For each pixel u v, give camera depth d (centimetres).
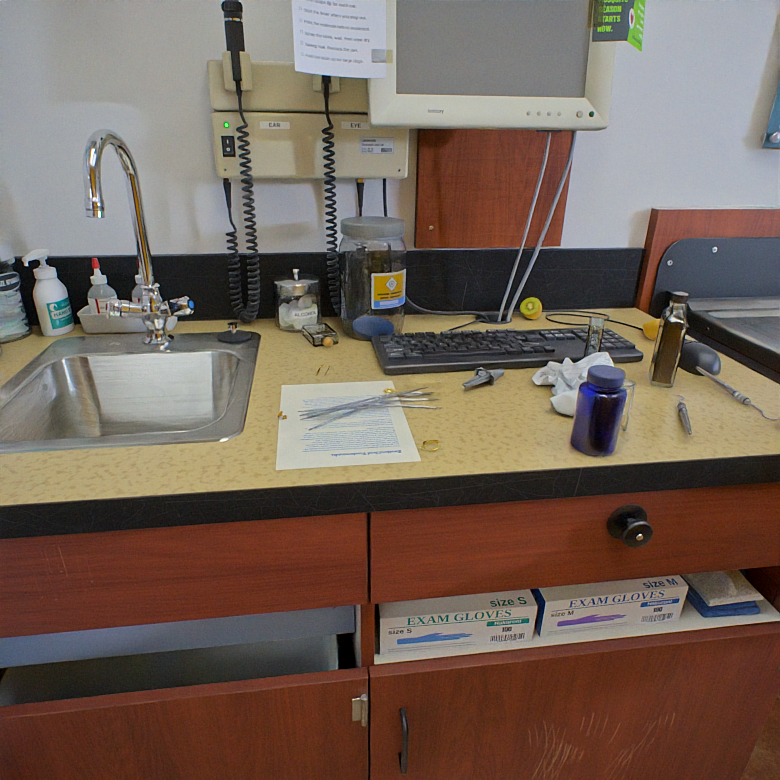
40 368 90.6
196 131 101.8
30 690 88.9
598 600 81.3
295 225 110.8
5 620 64.5
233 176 99.3
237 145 97.2
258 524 63.7
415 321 115.4
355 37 83.1
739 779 99.7
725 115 113.2
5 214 103.2
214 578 66.0
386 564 68.5
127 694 73.6
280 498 61.9
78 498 59.2
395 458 67.0
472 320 116.5
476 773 88.5
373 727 80.6
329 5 80.7
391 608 78.4
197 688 74.5
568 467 65.7
